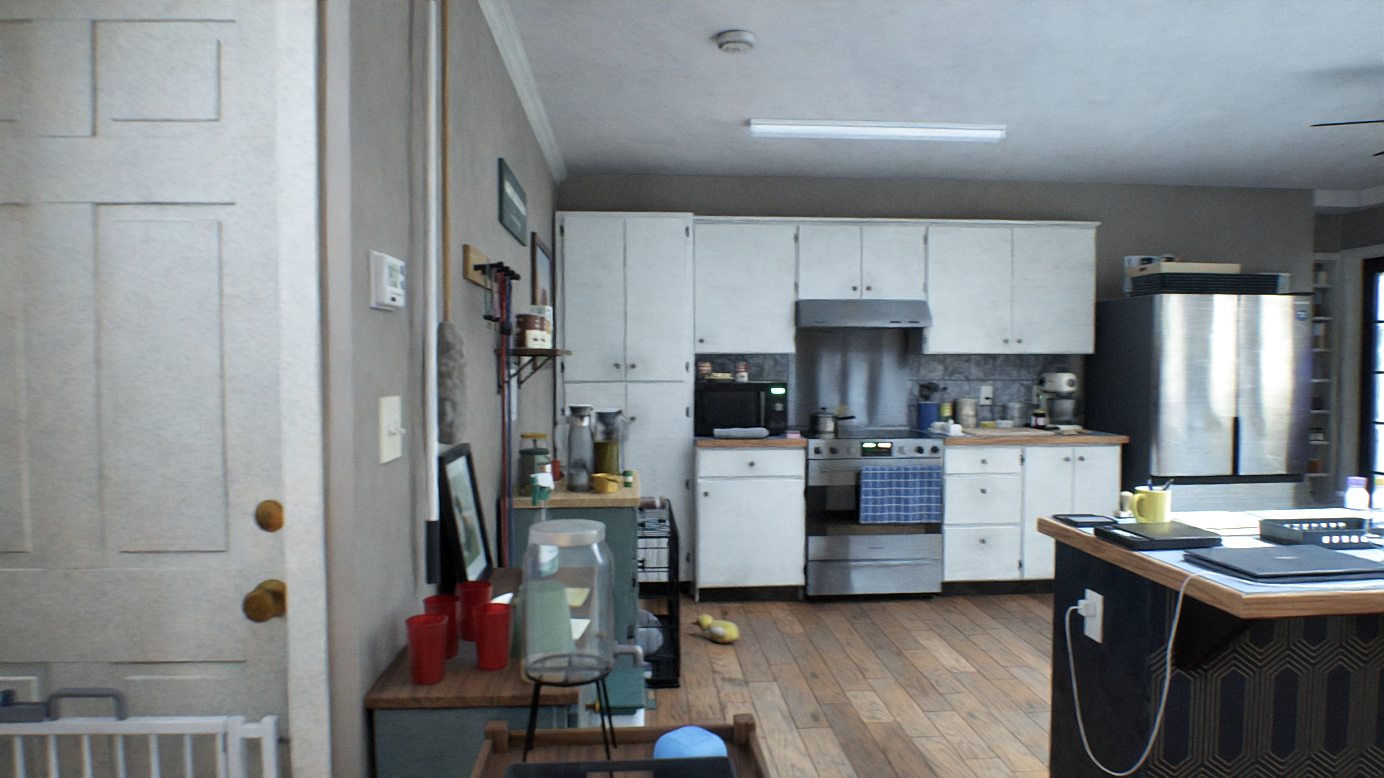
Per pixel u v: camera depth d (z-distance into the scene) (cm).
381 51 149.2
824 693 343.5
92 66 139.2
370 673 141.7
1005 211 533.3
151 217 141.4
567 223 468.5
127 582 142.4
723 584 465.9
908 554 469.5
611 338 472.5
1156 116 387.5
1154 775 184.6
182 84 140.4
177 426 142.4
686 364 478.0
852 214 526.7
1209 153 456.1
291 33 129.7
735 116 392.1
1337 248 582.6
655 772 116.3
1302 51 301.9
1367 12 266.0
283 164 130.4
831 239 493.6
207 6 139.8
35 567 142.2
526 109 352.8
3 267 139.4
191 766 137.3
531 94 348.2
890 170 504.1
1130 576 191.2
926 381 533.0
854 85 347.1
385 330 152.1
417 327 175.0
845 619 442.1
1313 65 316.2
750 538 466.0
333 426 134.0
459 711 139.1
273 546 143.9
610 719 130.8
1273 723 186.2
